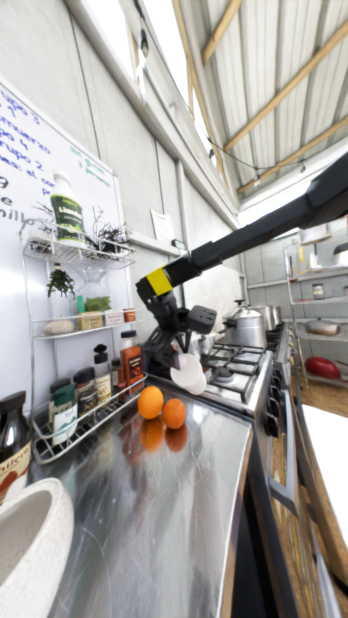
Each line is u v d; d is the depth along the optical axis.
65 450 0.359
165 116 1.113
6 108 0.505
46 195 0.527
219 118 2.107
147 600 0.214
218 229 2.024
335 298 1.927
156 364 0.716
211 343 0.822
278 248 2.487
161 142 1.156
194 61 1.717
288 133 2.229
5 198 0.460
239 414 0.427
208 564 0.225
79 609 0.221
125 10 1.006
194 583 0.217
